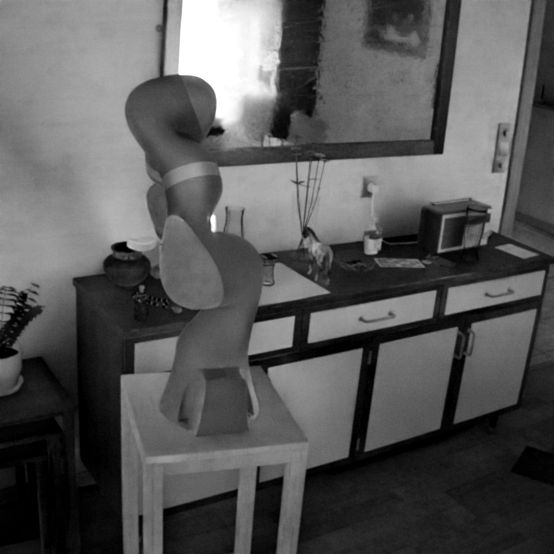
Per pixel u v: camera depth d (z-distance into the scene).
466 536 2.804
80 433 2.807
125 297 2.494
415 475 3.160
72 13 2.345
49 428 2.331
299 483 1.922
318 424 2.812
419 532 2.815
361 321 2.755
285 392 2.680
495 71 3.334
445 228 3.062
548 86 6.401
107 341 2.425
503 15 3.256
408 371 2.967
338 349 2.747
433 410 3.123
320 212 3.089
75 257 2.620
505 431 3.523
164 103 1.880
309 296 2.615
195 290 1.781
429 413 3.116
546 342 4.472
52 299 2.624
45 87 2.380
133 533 2.261
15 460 2.268
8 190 2.425
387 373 2.911
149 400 2.008
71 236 2.588
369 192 3.172
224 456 1.834
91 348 2.568
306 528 2.801
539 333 4.585
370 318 2.773
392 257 3.048
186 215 1.819
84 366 2.657
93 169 2.553
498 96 3.390
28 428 2.318
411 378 2.990
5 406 2.297
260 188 2.912
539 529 2.855
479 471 3.210
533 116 6.583
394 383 2.949
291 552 1.994
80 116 2.471
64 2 2.321
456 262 3.052
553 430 3.550
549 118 6.441
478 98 3.332
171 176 1.863
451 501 3.005
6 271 2.507
